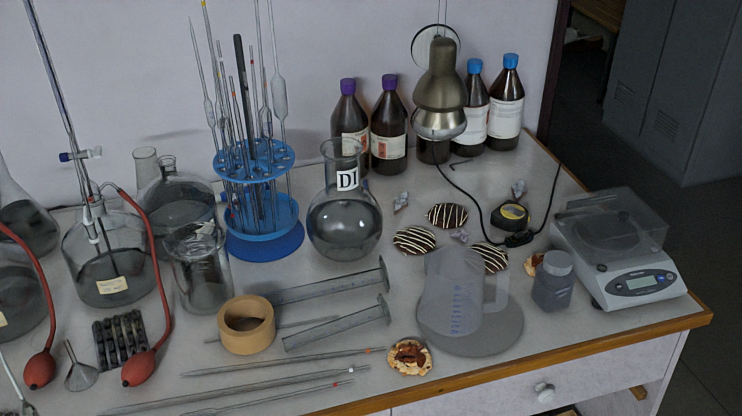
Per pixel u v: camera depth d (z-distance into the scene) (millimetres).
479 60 1561
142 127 1503
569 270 1189
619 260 1264
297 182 1598
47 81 1384
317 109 1608
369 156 1687
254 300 1200
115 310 1262
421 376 1123
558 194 1540
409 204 1518
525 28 1648
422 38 1400
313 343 1186
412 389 1101
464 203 1518
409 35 1566
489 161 1658
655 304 1250
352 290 1294
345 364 1147
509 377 1191
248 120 1256
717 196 2887
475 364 1142
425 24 1562
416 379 1118
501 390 1208
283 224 1385
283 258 1374
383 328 1212
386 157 1576
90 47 1370
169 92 1474
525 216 1417
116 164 1537
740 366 2143
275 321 1231
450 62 1323
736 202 2850
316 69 1546
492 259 1332
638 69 3035
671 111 2878
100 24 1350
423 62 1433
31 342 1201
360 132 1523
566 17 1652
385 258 1369
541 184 1573
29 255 1185
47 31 1328
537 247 1388
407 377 1122
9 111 1397
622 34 3098
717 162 2912
